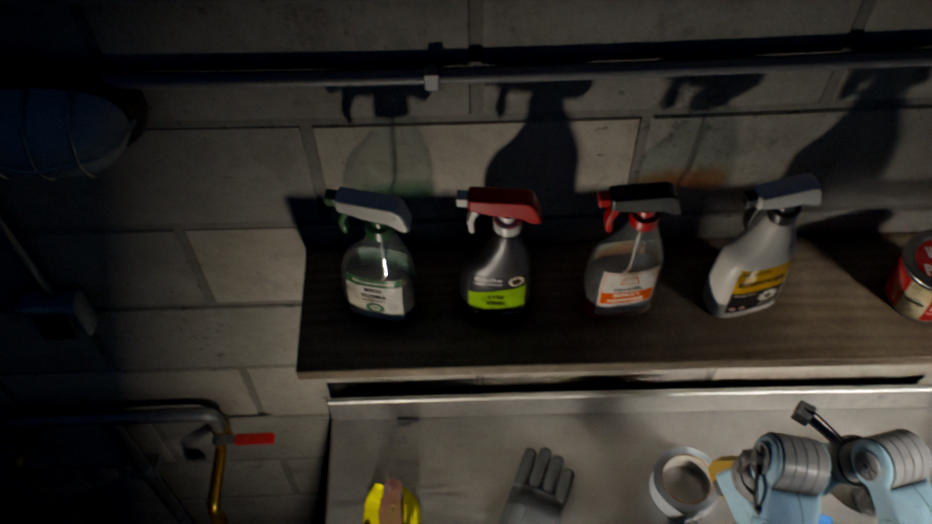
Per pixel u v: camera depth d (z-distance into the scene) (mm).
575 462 1679
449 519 1628
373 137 1163
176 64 1060
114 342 1560
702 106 1133
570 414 1729
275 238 1335
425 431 1715
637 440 1700
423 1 993
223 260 1377
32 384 1673
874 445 1280
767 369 1691
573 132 1163
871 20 1034
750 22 1029
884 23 1038
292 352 1603
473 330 1275
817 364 1257
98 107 1048
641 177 1238
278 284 1432
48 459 1940
